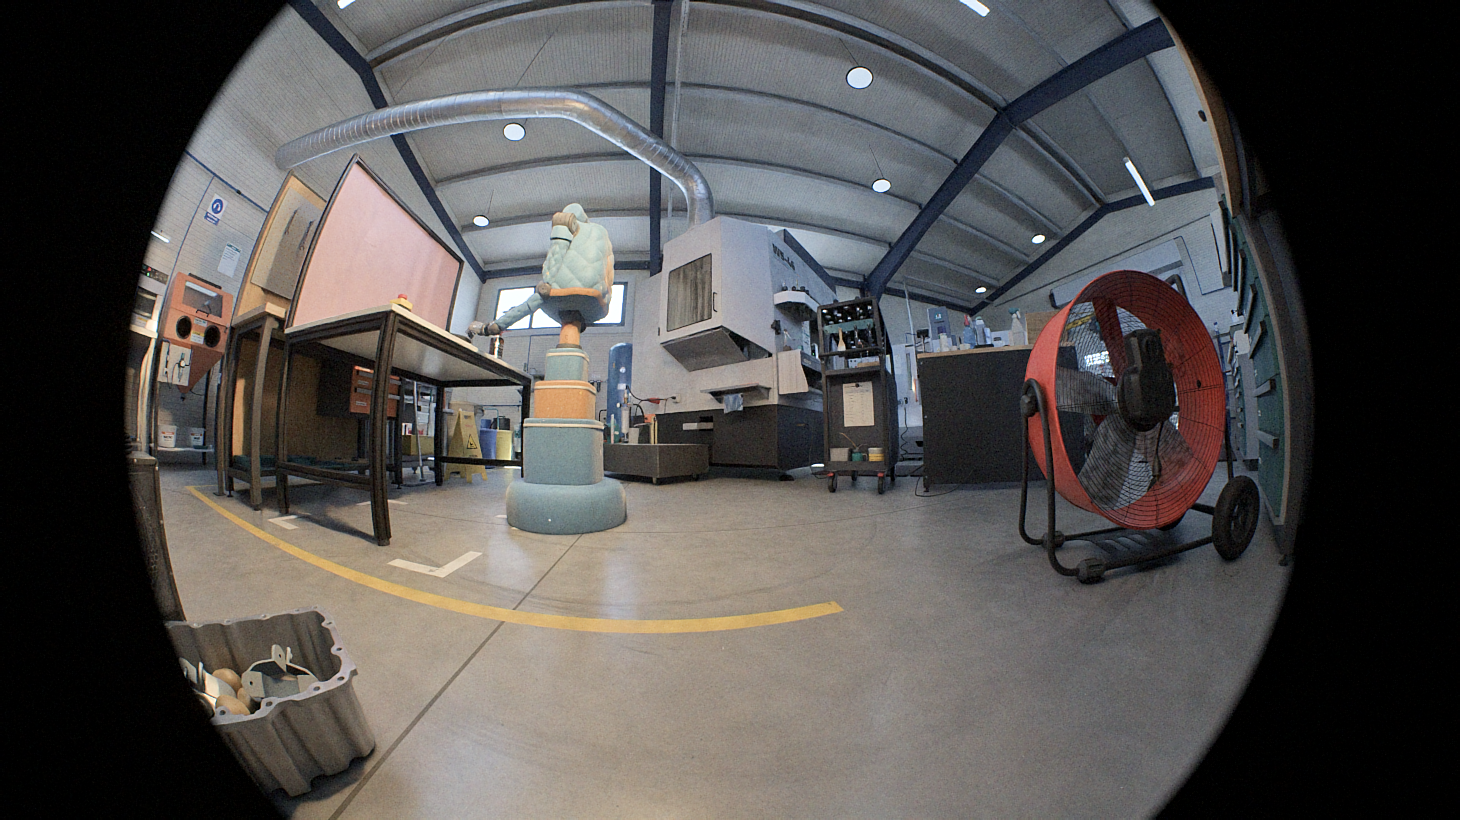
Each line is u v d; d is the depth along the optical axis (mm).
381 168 2202
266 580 212
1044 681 216
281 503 536
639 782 197
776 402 2696
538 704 291
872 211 5178
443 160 3153
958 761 165
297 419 925
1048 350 551
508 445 3767
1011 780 107
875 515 1397
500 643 408
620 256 6287
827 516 1466
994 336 3544
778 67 2721
